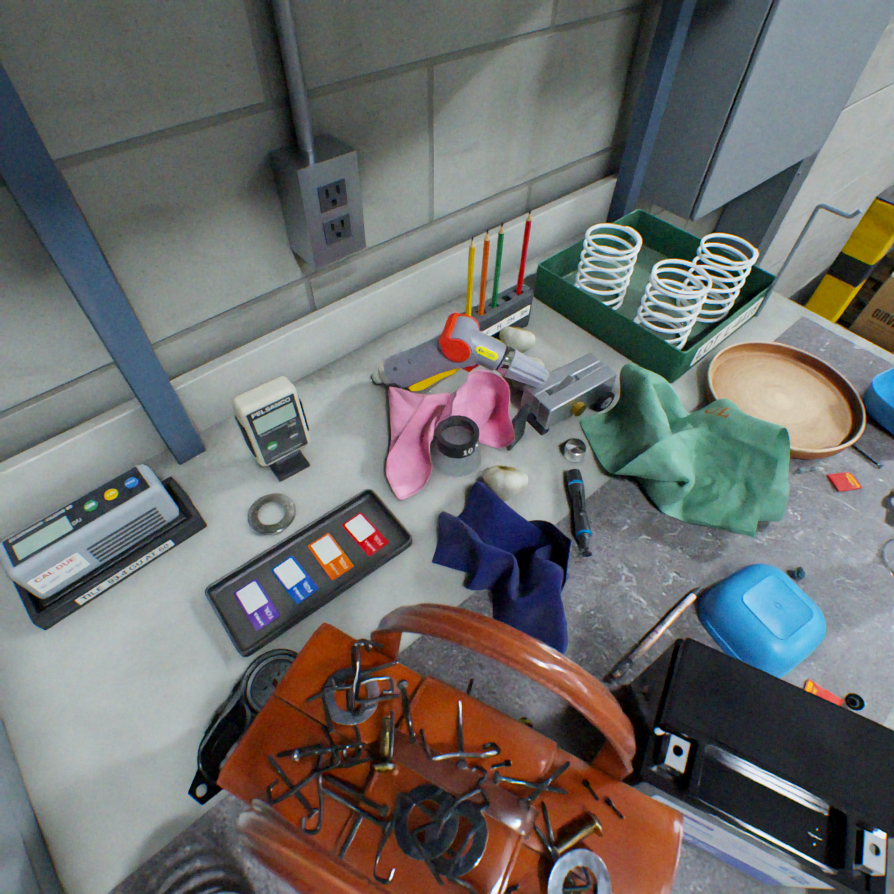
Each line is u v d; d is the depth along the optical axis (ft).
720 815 1.114
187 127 1.612
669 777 1.162
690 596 1.809
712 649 1.280
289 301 2.270
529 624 1.656
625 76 2.782
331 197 1.879
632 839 0.970
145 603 1.778
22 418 1.819
